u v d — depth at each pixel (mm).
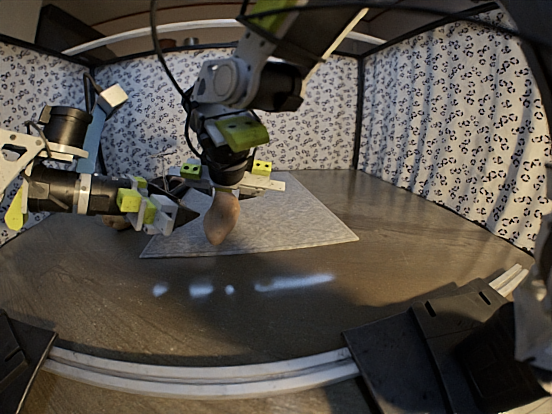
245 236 382
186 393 93
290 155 957
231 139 178
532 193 252
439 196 543
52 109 117
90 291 206
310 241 365
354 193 639
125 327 166
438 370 90
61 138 130
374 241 363
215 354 155
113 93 150
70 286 204
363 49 1313
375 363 117
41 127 392
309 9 69
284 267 300
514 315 70
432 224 418
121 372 98
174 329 179
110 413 64
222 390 100
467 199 438
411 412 66
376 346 133
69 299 180
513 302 81
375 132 838
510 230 310
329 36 121
